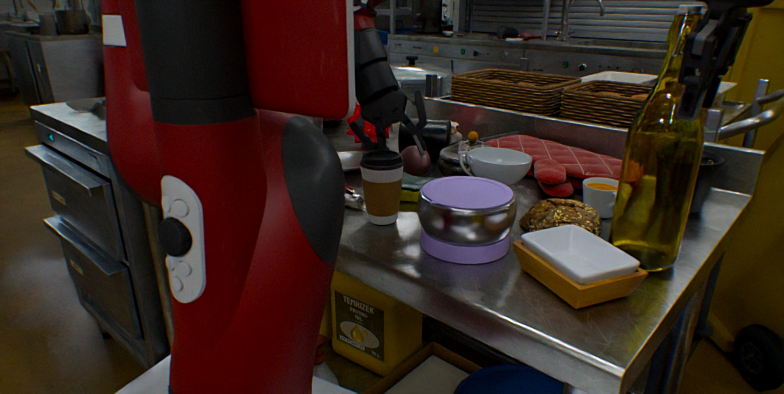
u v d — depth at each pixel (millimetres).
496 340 576
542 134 1142
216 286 423
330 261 471
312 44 361
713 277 1605
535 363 548
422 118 870
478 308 586
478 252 672
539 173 890
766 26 1632
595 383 505
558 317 566
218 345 438
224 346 438
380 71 852
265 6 371
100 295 1592
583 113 1224
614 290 581
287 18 365
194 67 369
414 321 1428
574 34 4032
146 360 1520
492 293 611
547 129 1131
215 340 437
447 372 1424
